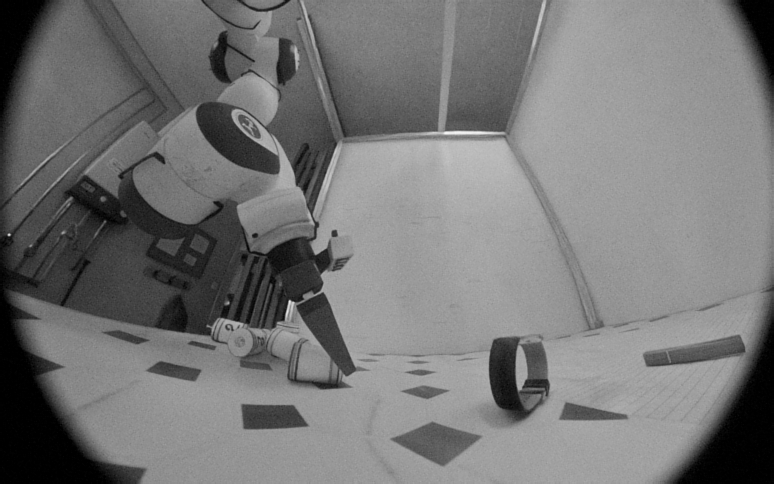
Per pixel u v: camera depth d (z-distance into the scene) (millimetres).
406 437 71
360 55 1181
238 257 3374
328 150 1651
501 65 1168
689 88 144
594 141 398
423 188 741
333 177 826
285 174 233
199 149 120
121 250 831
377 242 615
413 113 1554
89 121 587
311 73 1270
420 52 1157
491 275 513
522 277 497
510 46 1049
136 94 863
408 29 1037
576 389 89
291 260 189
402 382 182
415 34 1061
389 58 1199
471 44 1081
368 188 765
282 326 260
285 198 162
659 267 224
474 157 832
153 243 1092
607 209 370
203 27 869
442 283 519
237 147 143
